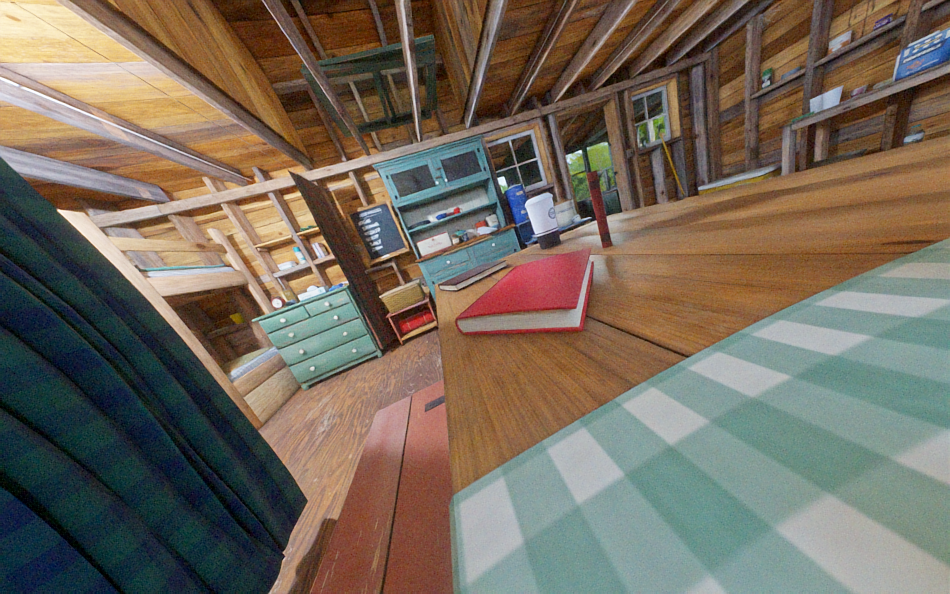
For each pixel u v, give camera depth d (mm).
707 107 3300
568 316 205
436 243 2397
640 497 86
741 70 3042
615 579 72
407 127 2428
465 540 92
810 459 84
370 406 1513
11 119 1355
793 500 77
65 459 483
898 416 89
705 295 191
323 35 2080
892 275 151
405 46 1418
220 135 1727
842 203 277
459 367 216
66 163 1641
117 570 497
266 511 749
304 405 1892
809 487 78
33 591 446
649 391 124
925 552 66
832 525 71
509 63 2024
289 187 2255
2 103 1283
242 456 748
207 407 704
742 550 71
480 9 1494
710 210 448
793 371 112
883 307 132
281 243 2426
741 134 3209
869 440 85
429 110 2236
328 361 2166
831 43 2479
